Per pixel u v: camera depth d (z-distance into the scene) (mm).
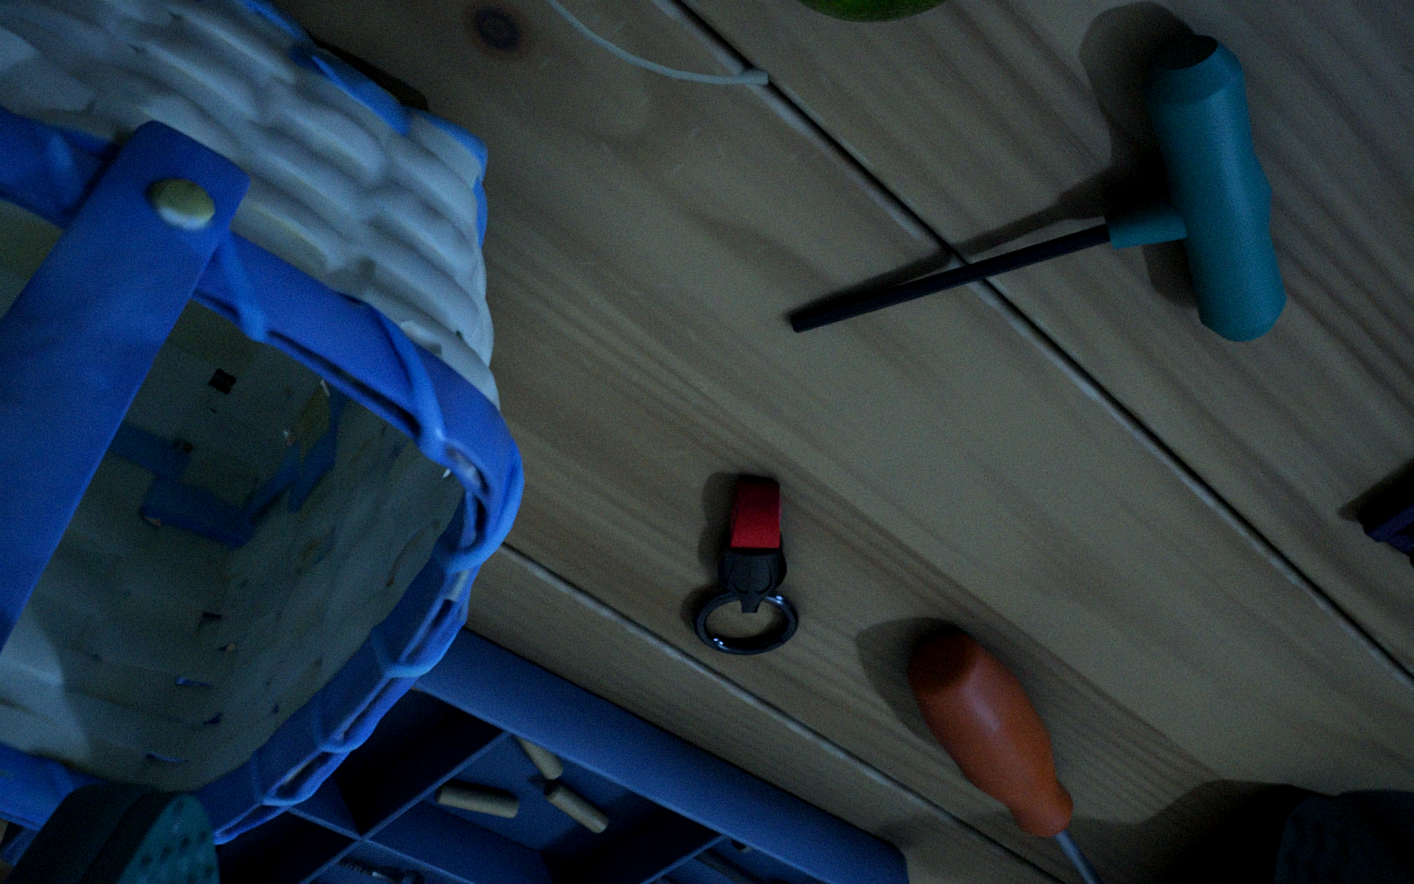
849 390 389
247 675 350
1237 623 459
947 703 445
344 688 294
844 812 534
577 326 374
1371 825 122
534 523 425
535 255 358
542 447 404
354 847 497
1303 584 447
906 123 333
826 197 347
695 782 488
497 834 537
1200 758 511
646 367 384
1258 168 325
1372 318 373
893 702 487
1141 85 326
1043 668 474
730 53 322
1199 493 418
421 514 288
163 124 223
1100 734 500
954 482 414
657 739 487
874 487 415
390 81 325
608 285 365
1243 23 315
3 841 492
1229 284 343
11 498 161
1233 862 527
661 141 336
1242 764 514
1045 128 334
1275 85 326
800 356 381
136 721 352
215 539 386
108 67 241
